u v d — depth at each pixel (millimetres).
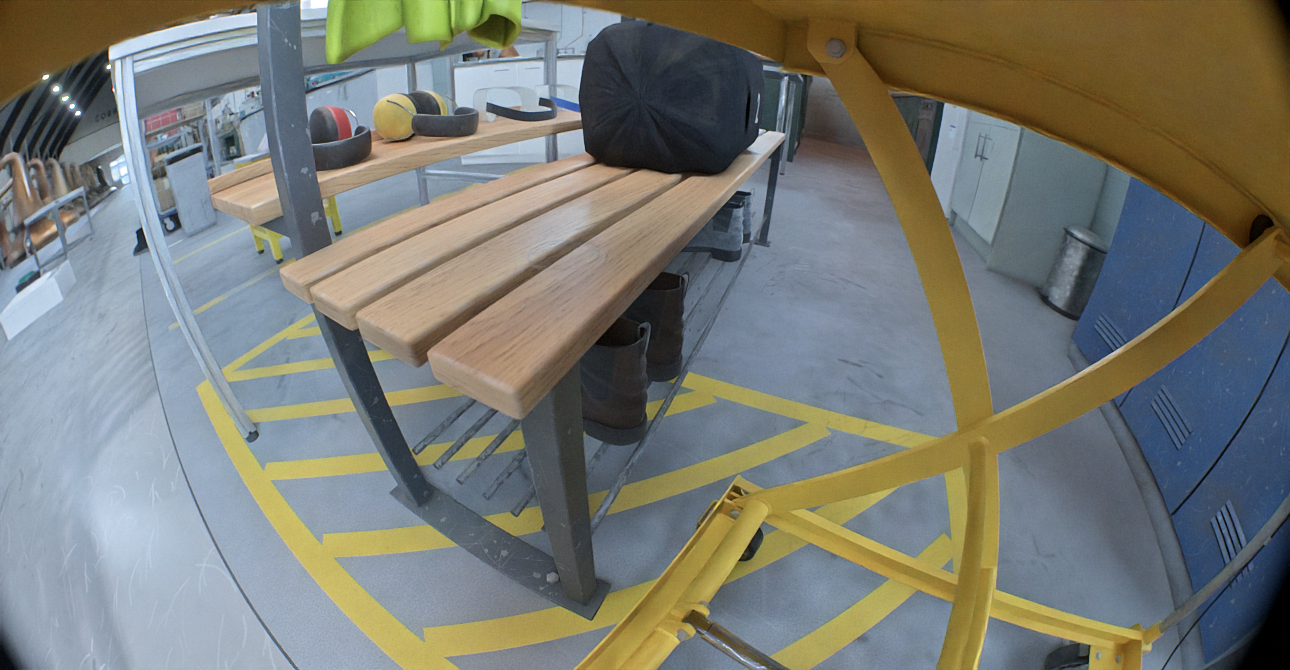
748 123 603
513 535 519
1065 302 1085
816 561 476
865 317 1079
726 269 1326
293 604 340
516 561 477
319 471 559
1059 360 849
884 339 979
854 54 209
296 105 262
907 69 205
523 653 365
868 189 2700
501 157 2866
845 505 557
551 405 230
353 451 614
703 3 163
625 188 502
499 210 417
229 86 781
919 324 1047
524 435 261
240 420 552
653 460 659
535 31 1088
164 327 856
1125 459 455
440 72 3126
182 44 288
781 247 1523
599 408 503
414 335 216
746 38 207
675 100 518
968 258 1586
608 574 475
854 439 683
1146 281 488
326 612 349
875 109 216
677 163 574
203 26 305
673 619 293
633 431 513
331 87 2934
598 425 518
